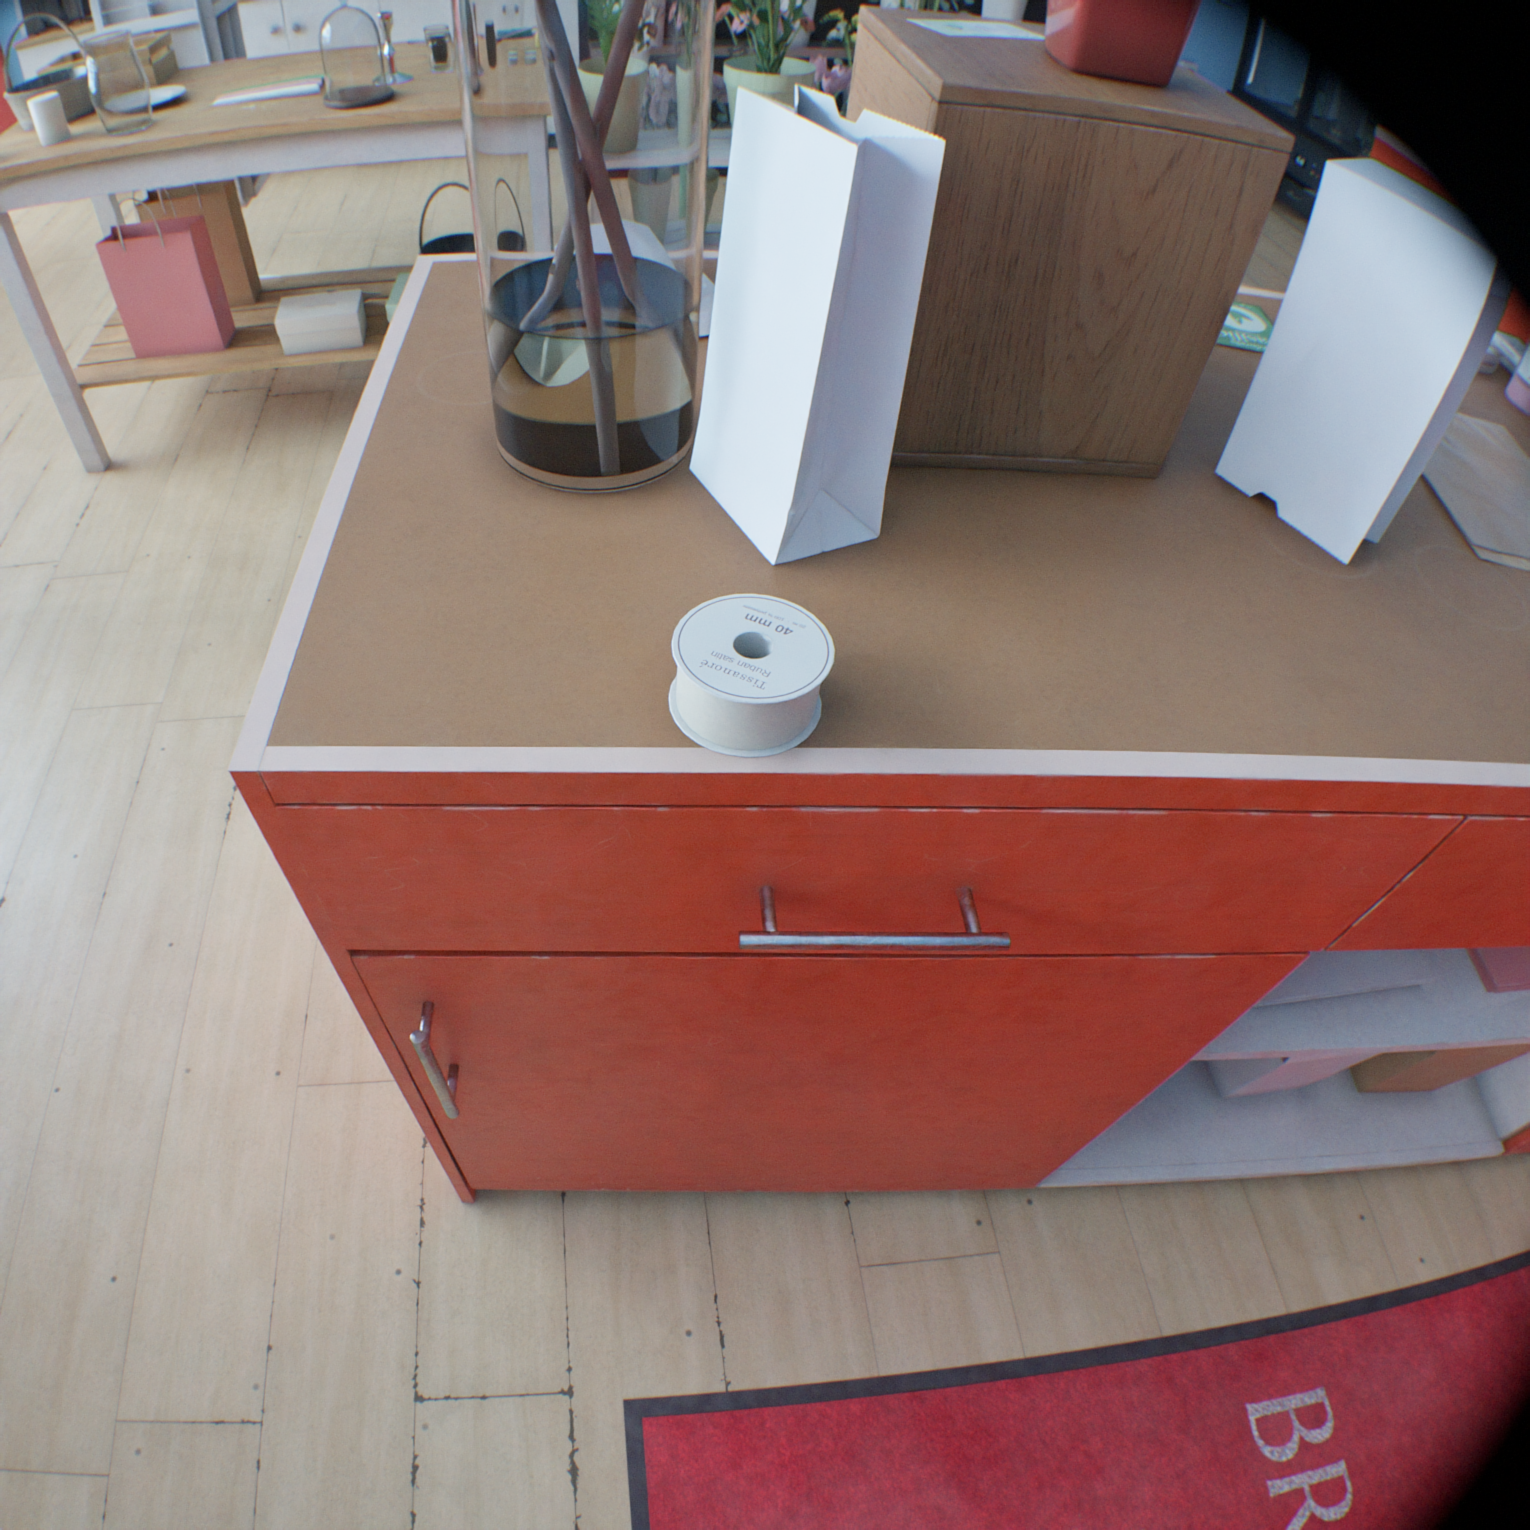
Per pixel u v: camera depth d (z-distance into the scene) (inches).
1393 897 23.41
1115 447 25.59
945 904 23.91
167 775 66.64
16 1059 53.58
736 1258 46.98
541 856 22.41
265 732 20.56
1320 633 22.37
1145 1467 40.26
